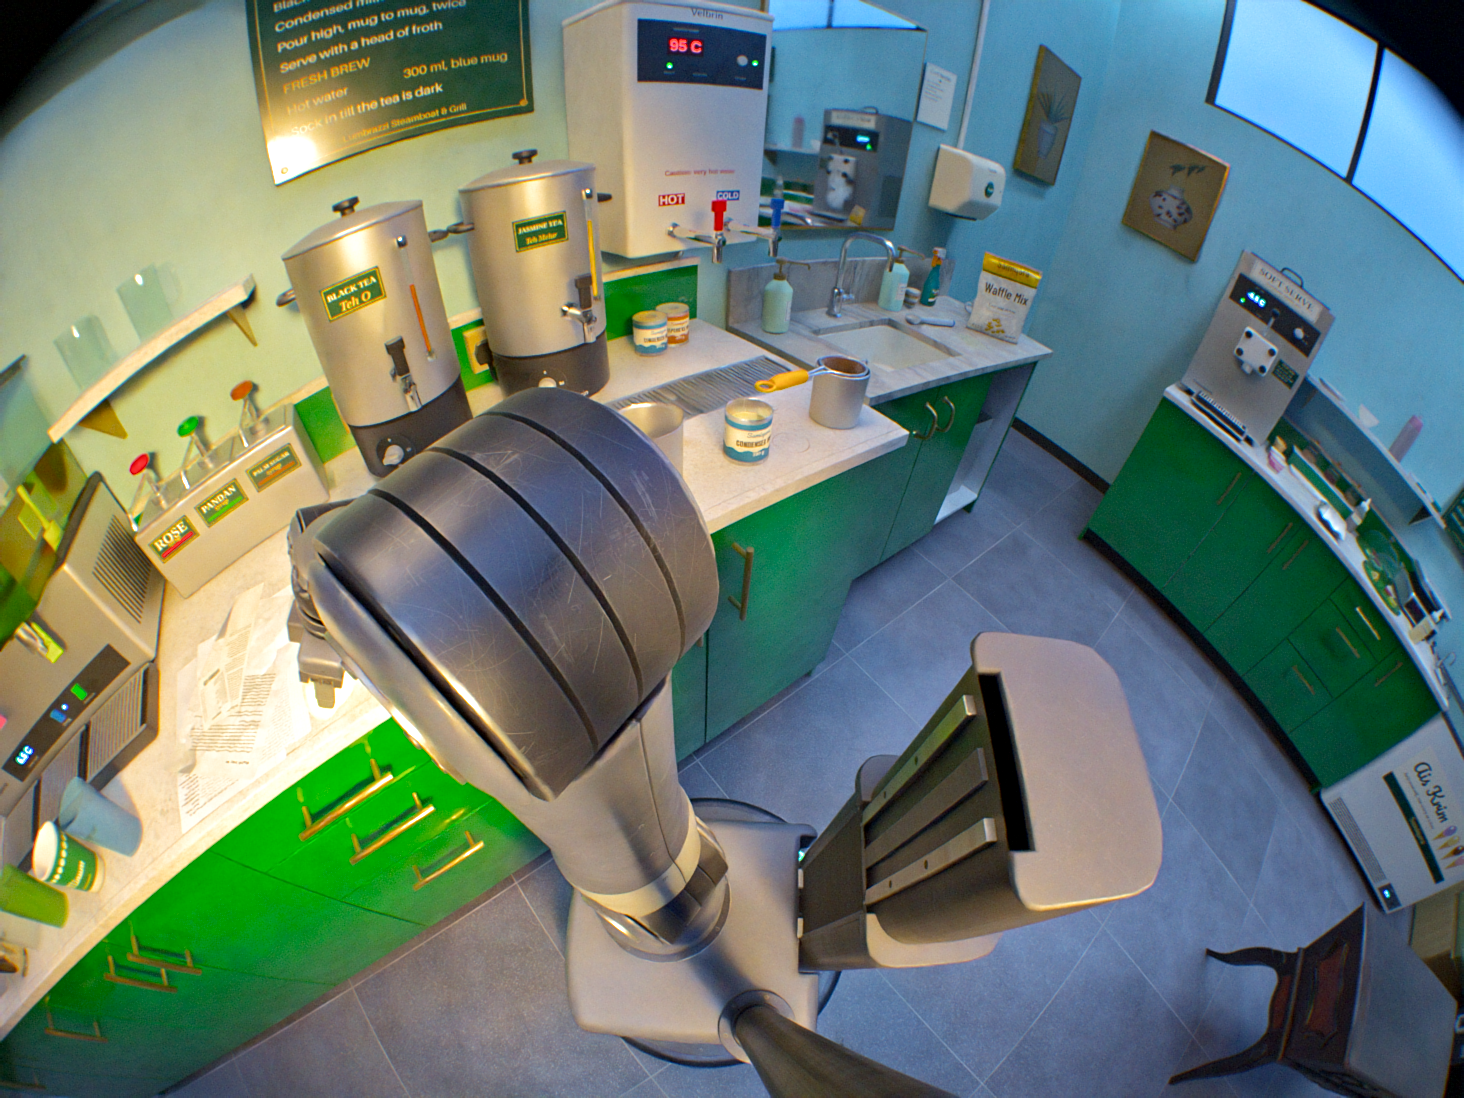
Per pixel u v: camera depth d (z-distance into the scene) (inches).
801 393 35.39
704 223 28.30
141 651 18.87
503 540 3.81
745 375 36.63
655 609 4.84
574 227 22.30
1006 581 74.38
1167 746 59.79
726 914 23.10
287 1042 35.15
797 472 29.75
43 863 9.75
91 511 14.79
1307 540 43.06
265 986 28.27
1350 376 32.69
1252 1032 35.99
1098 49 25.81
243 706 19.61
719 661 42.07
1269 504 46.69
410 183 19.99
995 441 70.17
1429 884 28.23
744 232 28.34
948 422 49.23
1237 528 53.39
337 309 17.37
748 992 21.01
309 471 25.67
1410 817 33.43
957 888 9.10
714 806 44.12
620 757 6.30
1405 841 34.44
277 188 14.04
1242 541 53.51
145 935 15.81
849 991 44.50
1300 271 30.33
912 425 48.05
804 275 46.11
